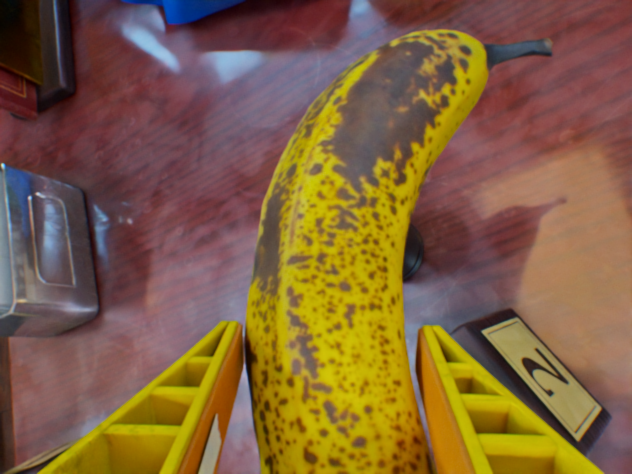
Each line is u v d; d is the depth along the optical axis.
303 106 0.322
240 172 0.333
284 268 0.122
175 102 0.366
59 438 0.354
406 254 0.251
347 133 0.135
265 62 0.340
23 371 0.380
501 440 0.086
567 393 0.213
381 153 0.134
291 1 0.340
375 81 0.143
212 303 0.323
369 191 0.130
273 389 0.116
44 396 0.367
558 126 0.259
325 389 0.110
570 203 0.250
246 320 0.131
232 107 0.345
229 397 0.114
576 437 0.189
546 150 0.259
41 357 0.375
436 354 0.114
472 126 0.276
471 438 0.086
